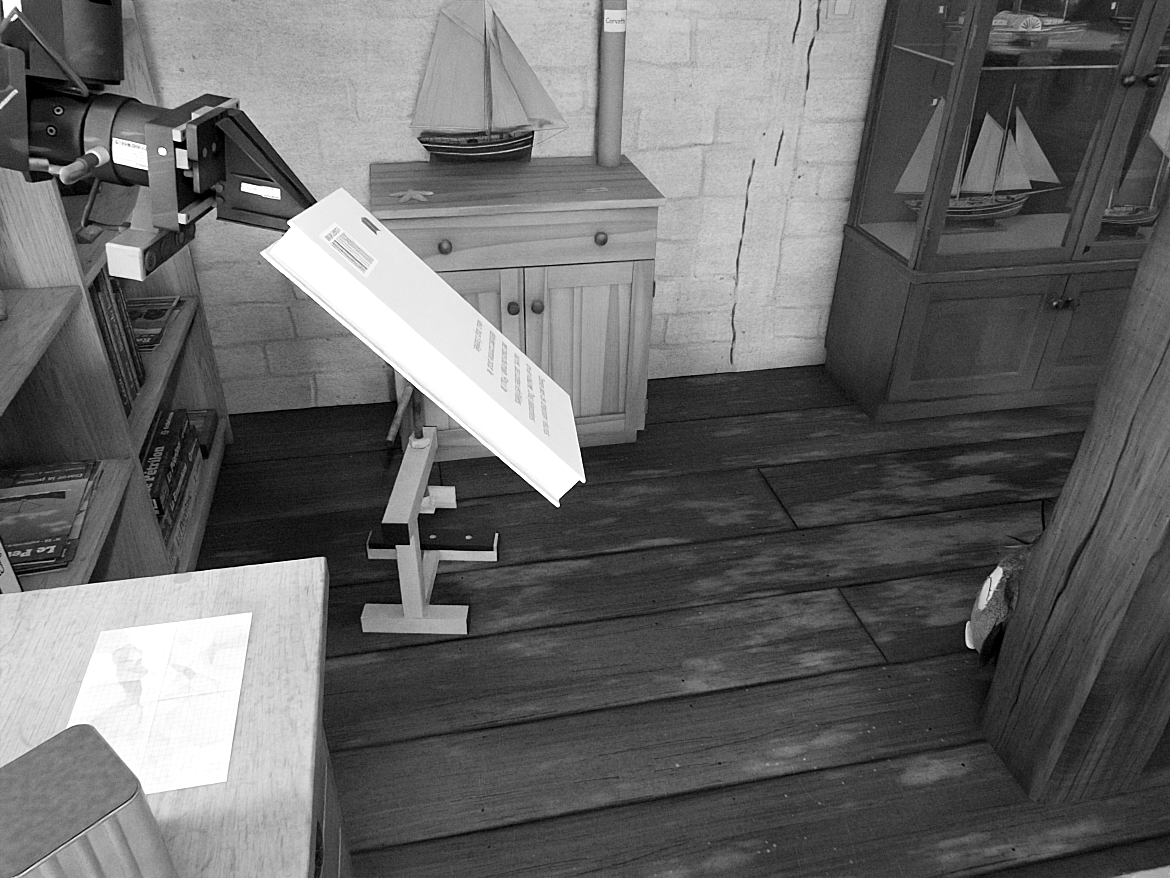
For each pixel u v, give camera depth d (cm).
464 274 218.2
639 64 242.1
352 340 266.8
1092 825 156.7
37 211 141.0
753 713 176.7
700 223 270.6
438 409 237.4
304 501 233.8
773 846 152.0
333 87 229.1
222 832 60.4
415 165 237.7
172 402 246.4
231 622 77.4
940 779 164.3
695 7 237.6
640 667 186.4
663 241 271.2
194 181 58.8
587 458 254.3
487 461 251.9
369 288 50.7
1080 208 243.3
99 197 189.1
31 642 75.0
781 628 197.1
